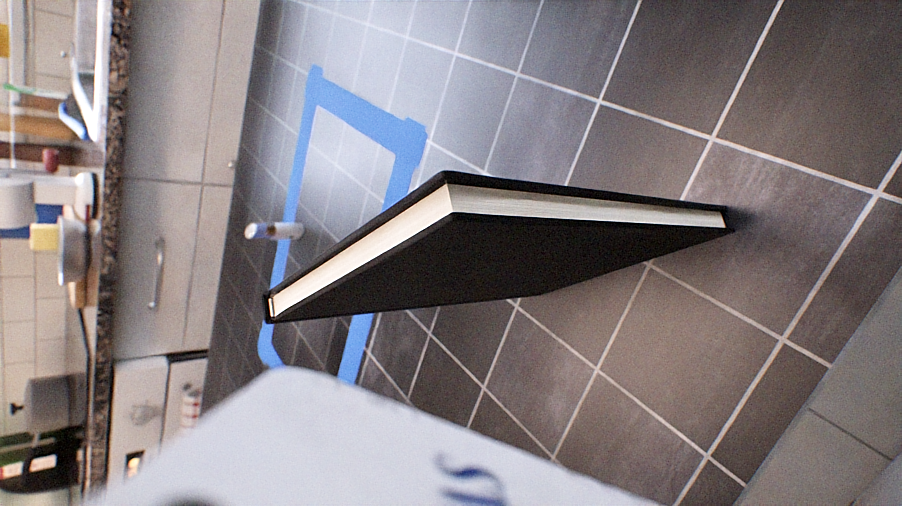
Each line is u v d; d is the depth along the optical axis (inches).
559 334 14.96
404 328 20.88
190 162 39.94
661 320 12.60
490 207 6.40
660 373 12.65
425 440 2.35
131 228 39.62
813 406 34.09
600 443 13.98
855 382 32.37
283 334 30.24
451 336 18.65
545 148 15.23
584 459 14.38
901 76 9.14
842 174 9.81
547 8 15.08
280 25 29.75
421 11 19.65
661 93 12.50
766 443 10.89
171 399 47.06
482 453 2.48
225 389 38.73
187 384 47.18
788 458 35.25
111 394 44.71
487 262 8.54
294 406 2.13
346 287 8.07
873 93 9.44
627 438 13.36
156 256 41.77
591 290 14.11
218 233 44.02
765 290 10.85
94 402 42.80
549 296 15.22
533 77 15.53
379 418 2.39
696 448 12.01
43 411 56.01
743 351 11.20
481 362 17.48
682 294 12.20
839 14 9.81
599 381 13.97
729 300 11.40
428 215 6.29
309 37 26.94
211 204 42.48
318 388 2.46
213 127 39.75
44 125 48.26
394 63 21.08
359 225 23.43
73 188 37.69
